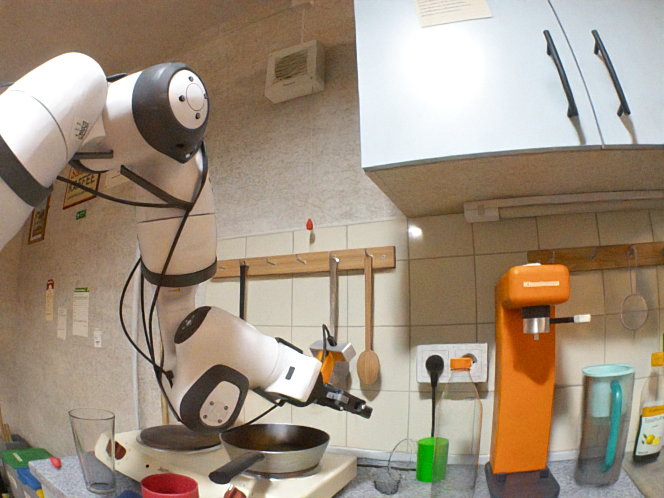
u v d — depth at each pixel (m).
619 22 0.445
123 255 1.348
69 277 1.531
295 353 0.561
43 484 0.498
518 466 0.602
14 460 1.214
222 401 0.492
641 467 0.489
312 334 0.963
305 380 0.527
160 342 1.139
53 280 1.608
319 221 1.010
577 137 0.479
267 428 0.744
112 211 1.430
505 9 0.548
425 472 0.674
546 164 0.555
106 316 1.352
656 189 0.583
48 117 0.250
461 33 0.581
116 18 1.199
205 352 0.494
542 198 0.699
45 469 0.526
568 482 0.536
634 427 0.594
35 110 0.238
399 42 0.630
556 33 0.503
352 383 0.900
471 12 0.575
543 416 0.607
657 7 0.400
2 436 1.521
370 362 0.842
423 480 0.673
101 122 0.349
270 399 0.554
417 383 0.836
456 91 0.573
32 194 0.246
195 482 0.450
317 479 0.574
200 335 0.490
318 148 1.046
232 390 0.500
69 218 1.612
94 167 0.413
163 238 0.448
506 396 0.637
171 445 0.665
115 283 1.349
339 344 0.651
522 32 0.531
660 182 0.545
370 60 0.650
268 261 0.991
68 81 0.269
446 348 0.784
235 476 0.392
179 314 0.572
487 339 0.787
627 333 0.645
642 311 0.635
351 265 0.930
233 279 1.090
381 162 0.611
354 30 1.063
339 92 1.047
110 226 1.420
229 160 1.178
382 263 0.898
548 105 0.504
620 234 0.681
